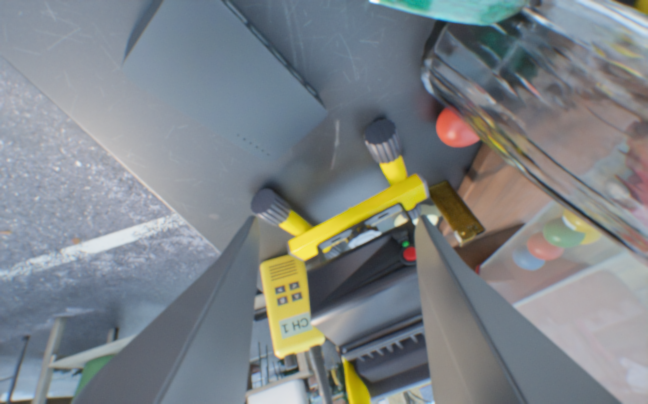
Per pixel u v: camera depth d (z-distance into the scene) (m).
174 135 0.172
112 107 0.148
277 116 0.155
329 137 0.213
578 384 0.055
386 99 0.200
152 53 0.113
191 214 0.237
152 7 0.112
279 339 0.292
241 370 0.098
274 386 1.406
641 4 0.183
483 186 0.328
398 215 0.363
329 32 0.151
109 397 0.056
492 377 0.062
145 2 0.118
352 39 0.158
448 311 0.083
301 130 0.168
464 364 0.074
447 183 0.321
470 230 0.296
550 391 0.054
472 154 0.296
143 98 0.149
